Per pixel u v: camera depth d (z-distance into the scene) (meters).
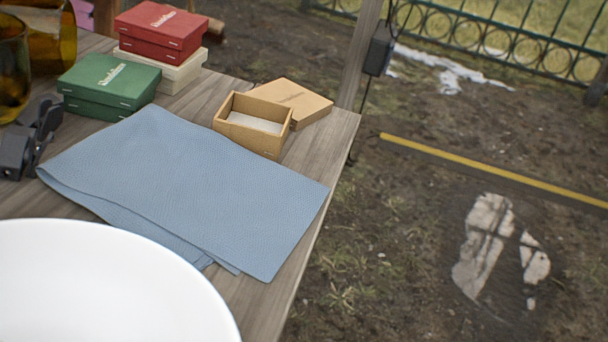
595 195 2.287
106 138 0.494
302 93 0.667
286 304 0.405
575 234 2.018
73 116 0.545
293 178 0.517
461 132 2.513
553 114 2.943
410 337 1.436
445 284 1.636
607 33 4.735
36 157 0.446
